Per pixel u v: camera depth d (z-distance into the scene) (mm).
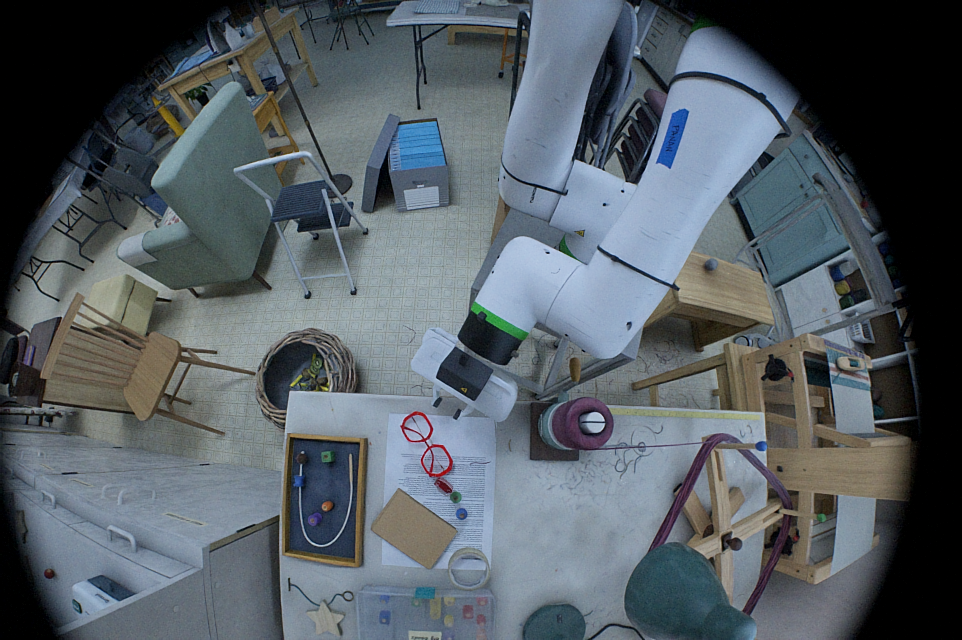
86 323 956
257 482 889
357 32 2074
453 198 1500
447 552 510
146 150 1689
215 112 614
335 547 501
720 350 1377
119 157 842
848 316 955
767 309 908
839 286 950
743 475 537
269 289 1381
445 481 509
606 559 509
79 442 942
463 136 1608
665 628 209
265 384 1161
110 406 982
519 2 2053
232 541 424
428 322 1365
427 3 980
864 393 452
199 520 447
